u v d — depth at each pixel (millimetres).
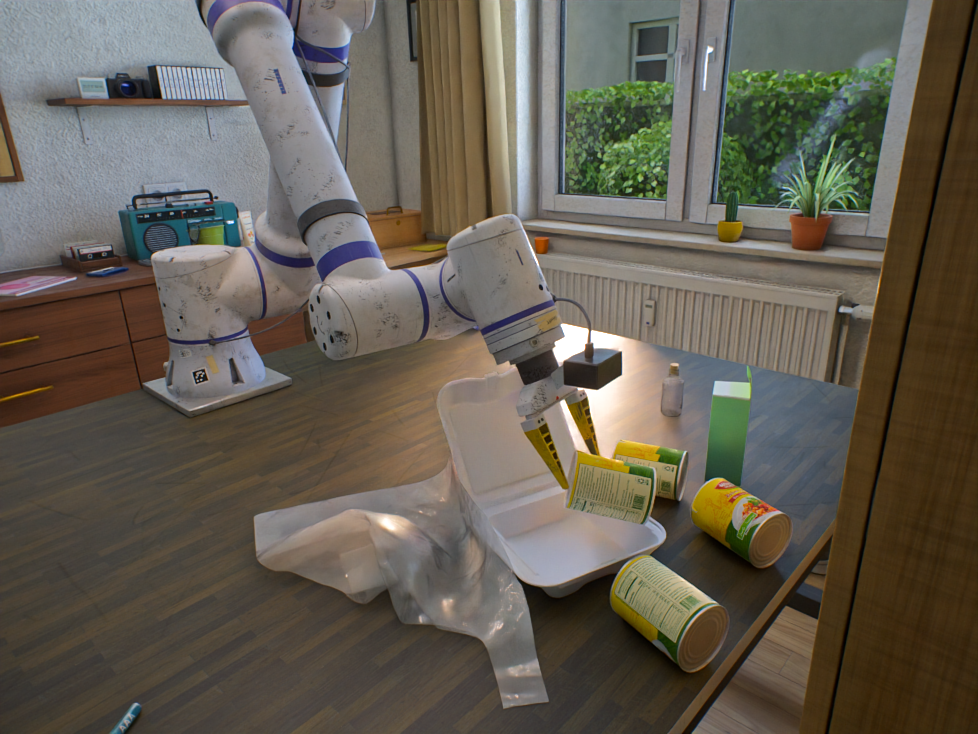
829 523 935
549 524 942
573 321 2642
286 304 1444
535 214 2884
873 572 445
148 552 909
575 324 2642
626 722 637
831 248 2097
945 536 409
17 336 1835
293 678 697
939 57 349
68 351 1934
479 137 2624
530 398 803
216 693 682
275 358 1645
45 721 657
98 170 2300
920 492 411
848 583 460
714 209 2342
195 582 847
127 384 2074
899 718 461
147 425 1294
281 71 918
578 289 2576
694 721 709
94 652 740
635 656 714
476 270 802
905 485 416
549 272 2658
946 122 355
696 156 2334
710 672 692
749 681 1584
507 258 796
